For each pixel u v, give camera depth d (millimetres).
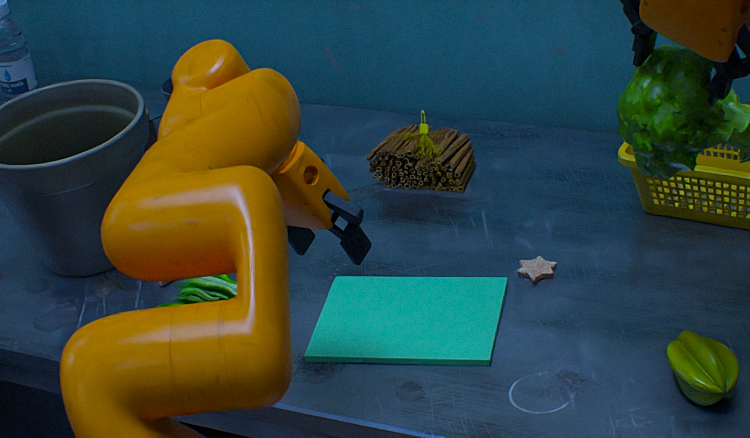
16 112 1964
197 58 1385
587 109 2103
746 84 1964
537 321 1707
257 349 1009
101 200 1848
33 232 1880
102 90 1976
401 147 2001
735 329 1637
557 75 2094
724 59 1285
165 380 1017
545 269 1782
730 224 1817
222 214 1060
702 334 1638
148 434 1038
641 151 1386
